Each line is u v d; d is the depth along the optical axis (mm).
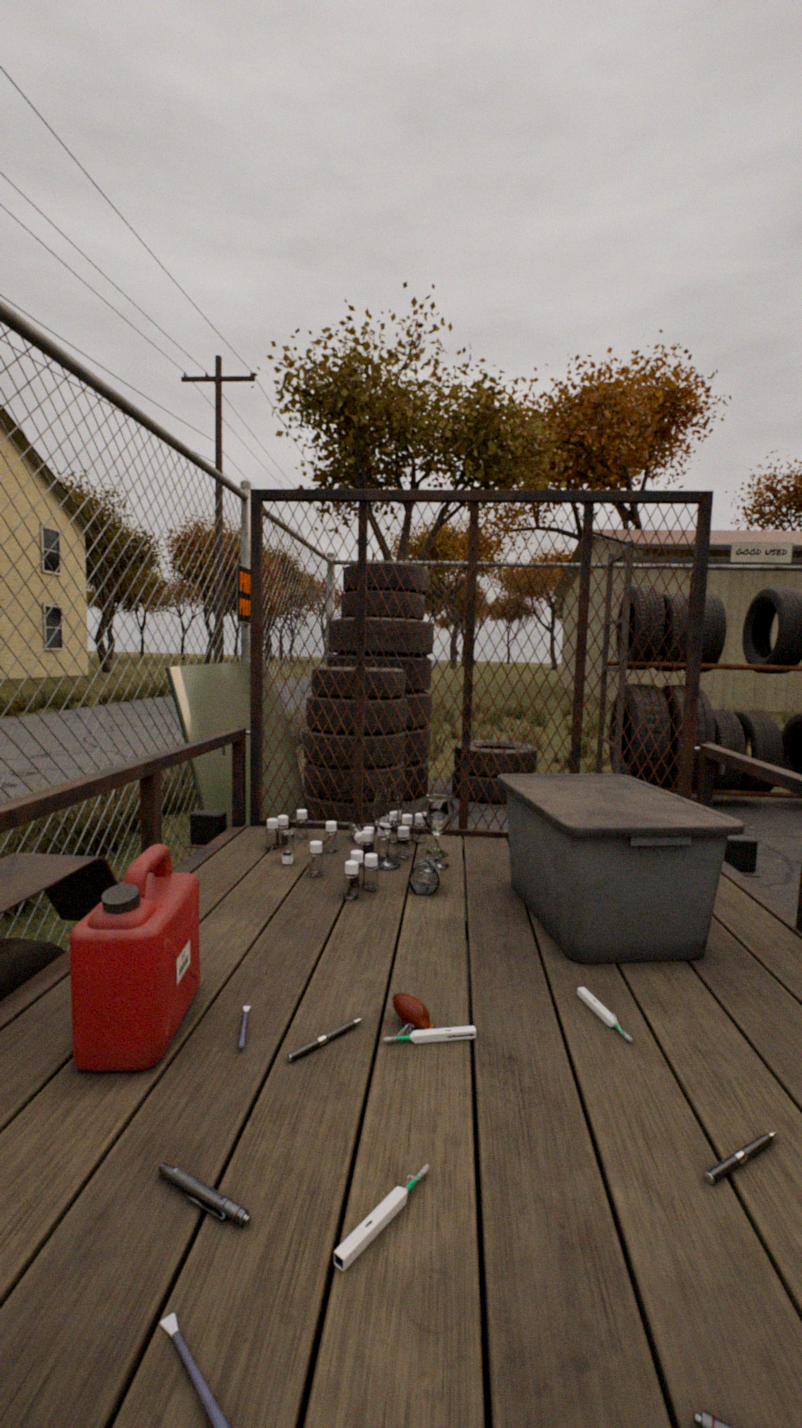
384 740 3605
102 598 25659
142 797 1444
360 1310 557
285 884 1570
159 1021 866
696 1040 966
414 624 4337
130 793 3847
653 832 1141
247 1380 501
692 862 1184
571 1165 722
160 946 860
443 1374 509
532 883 1411
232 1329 538
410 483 15011
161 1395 489
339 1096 824
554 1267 600
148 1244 613
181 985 960
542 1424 477
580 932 1185
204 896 1481
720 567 4908
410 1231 634
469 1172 708
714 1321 555
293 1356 519
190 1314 550
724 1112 813
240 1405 484
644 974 1166
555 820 1186
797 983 1147
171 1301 560
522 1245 622
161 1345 525
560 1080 867
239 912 1396
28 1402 483
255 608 2029
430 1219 648
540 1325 548
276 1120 779
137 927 847
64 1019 979
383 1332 539
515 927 1354
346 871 1479
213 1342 528
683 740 1965
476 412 13127
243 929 1311
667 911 1197
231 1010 1015
